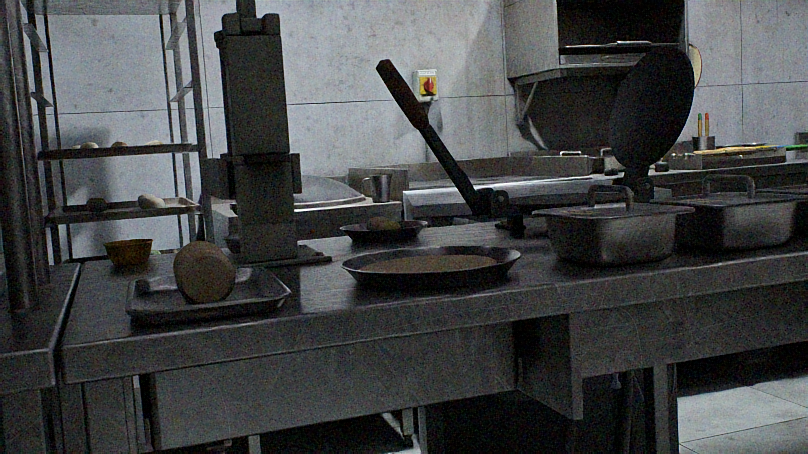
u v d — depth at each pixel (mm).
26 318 938
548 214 1088
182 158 2978
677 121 1426
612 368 1188
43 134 2809
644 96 1534
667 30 3499
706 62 3950
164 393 982
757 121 4075
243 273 1086
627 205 1050
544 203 1383
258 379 1018
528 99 3524
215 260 905
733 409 2981
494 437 1987
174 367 822
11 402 789
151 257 1440
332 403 1052
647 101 1522
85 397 811
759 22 4034
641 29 3666
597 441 1997
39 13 2767
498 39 3583
